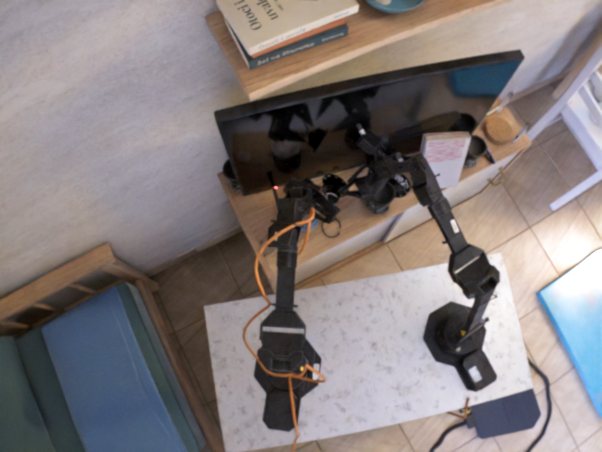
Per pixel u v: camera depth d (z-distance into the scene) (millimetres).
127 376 1351
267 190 1340
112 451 1276
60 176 970
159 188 1269
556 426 1697
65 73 715
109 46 717
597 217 1970
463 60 917
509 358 1350
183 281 1888
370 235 1572
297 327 949
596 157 1616
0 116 709
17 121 746
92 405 1319
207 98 1004
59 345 1374
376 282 1424
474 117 1176
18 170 867
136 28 713
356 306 1402
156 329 1555
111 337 1387
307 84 1157
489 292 1001
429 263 1908
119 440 1289
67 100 776
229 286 1882
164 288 1879
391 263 1909
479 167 1363
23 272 1273
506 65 939
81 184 1045
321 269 1713
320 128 1017
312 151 1122
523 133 1316
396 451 1686
